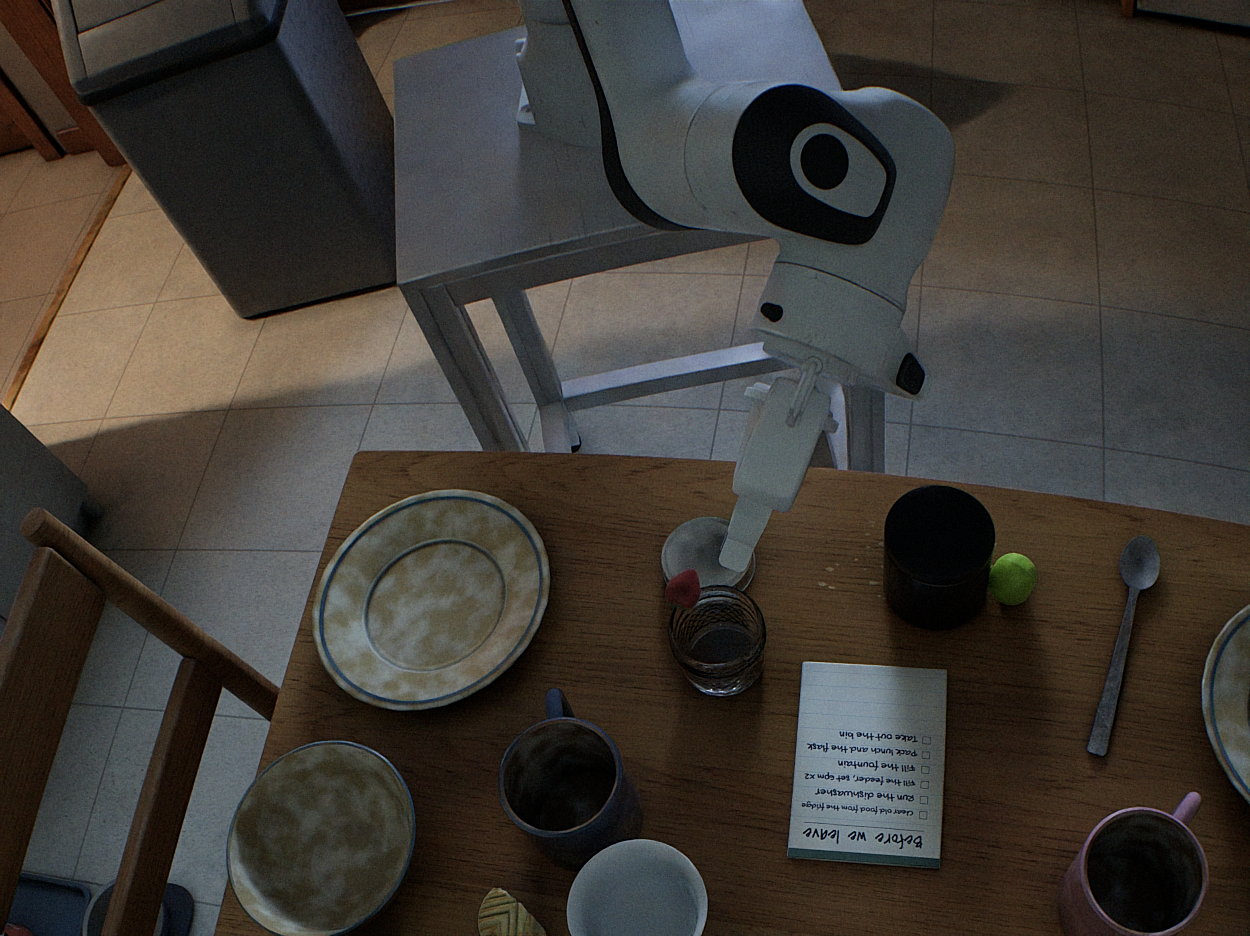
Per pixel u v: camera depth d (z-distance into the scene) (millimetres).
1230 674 736
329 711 909
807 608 836
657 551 876
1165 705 756
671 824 820
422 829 864
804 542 850
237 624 1861
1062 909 716
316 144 1629
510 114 1007
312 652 927
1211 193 1655
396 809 847
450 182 996
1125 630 770
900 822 778
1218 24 1742
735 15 984
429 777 873
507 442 1226
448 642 893
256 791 839
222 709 1825
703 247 963
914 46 1883
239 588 1879
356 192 1754
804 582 842
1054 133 1757
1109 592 785
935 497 750
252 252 1864
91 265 2238
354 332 1975
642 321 1832
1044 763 768
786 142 537
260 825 851
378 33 2247
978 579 748
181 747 1031
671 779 828
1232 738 725
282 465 1928
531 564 880
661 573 871
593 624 873
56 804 1863
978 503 742
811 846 789
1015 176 1749
